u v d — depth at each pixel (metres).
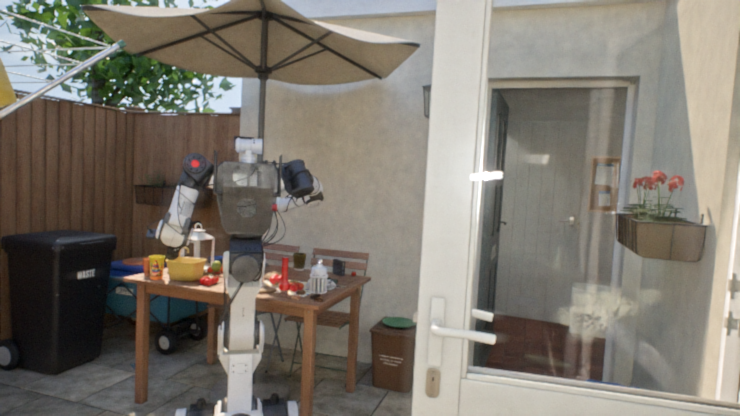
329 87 3.620
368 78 3.486
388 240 3.528
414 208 3.456
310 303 2.410
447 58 1.070
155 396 2.921
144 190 3.896
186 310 3.658
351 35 2.452
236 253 2.001
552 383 1.075
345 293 2.703
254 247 2.041
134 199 4.249
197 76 11.506
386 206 3.522
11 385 2.978
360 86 3.543
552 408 1.061
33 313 3.102
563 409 1.056
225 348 2.198
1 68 1.240
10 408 2.698
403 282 3.507
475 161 1.073
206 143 3.986
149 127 4.168
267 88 3.785
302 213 3.738
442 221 1.091
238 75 3.539
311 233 3.722
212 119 3.964
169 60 3.218
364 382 3.274
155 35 2.705
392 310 3.543
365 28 3.511
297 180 2.152
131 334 3.960
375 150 3.529
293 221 3.766
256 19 2.906
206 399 2.917
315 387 3.158
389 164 3.500
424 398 1.122
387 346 3.144
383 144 3.508
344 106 3.589
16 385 2.973
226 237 3.968
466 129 1.069
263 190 1.988
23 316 3.133
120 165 4.106
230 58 3.274
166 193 3.841
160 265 2.740
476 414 1.098
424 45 3.381
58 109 3.554
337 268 3.112
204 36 3.025
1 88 1.237
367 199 3.565
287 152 3.755
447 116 1.077
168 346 3.549
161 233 1.982
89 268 3.236
